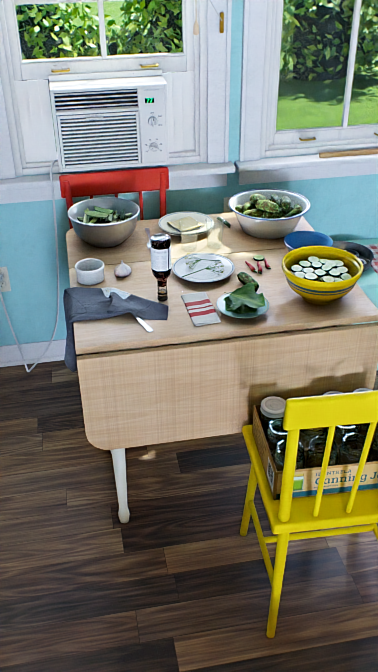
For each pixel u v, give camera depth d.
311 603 2.019
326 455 1.550
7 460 2.536
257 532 2.021
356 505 1.742
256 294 1.957
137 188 2.597
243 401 1.990
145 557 2.164
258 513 2.310
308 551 2.176
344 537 2.221
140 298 2.011
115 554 2.175
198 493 2.388
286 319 1.923
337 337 1.926
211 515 2.305
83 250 2.302
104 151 2.533
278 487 1.734
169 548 2.192
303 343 1.915
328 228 2.980
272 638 1.928
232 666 1.860
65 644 1.919
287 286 2.080
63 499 2.372
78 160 2.532
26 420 2.724
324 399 1.422
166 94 2.444
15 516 2.311
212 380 1.927
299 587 2.066
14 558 2.167
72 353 1.999
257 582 2.082
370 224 3.007
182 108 2.630
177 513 2.314
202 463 2.511
